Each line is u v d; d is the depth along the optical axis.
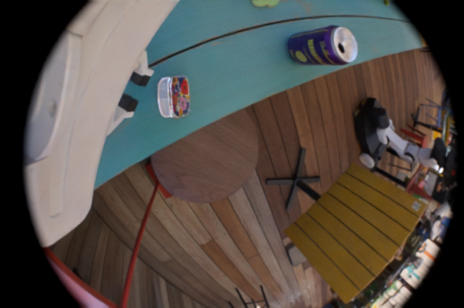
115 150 0.280
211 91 0.305
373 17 0.372
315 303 3.462
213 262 1.740
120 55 0.075
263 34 0.296
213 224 1.574
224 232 1.644
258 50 0.305
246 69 0.311
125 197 1.240
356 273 0.756
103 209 1.199
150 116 0.285
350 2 0.318
